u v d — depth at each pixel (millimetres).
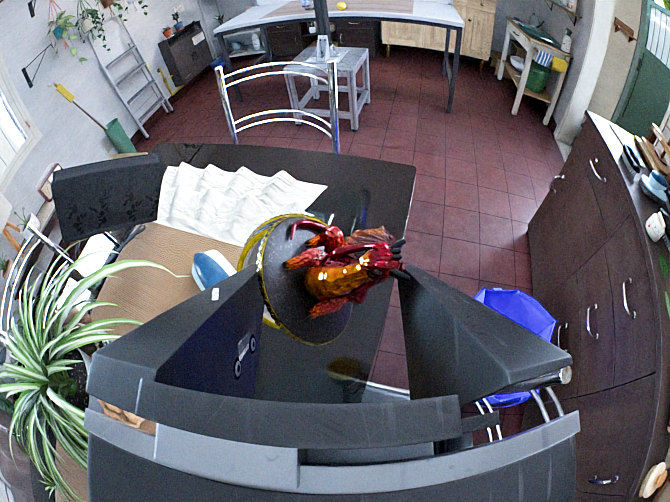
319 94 2085
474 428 52
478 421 53
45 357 232
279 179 566
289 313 123
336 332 144
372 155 1702
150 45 1894
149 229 586
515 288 1175
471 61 2462
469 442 56
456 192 1498
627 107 1585
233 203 584
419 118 1879
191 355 57
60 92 1097
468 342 60
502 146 1680
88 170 390
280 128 1951
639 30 465
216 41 2790
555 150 1646
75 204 389
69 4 742
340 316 149
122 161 454
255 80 2484
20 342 239
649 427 172
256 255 200
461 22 1263
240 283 102
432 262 1298
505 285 1191
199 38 2325
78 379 308
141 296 495
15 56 525
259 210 566
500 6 1764
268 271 121
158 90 2152
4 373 188
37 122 1058
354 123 1778
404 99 2029
